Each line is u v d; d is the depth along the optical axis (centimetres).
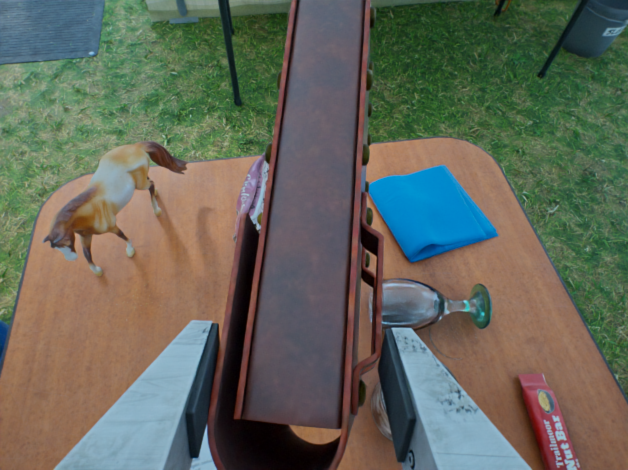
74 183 63.9
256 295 12.5
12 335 51.0
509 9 231.2
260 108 182.2
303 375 11.4
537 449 45.9
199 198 63.1
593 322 132.6
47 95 182.5
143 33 209.4
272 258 12.9
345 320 12.0
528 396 47.2
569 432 46.9
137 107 180.2
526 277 57.4
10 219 147.3
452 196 63.7
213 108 181.3
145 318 52.6
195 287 55.1
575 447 46.1
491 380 49.7
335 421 11.0
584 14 195.4
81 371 48.9
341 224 13.0
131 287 54.8
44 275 55.4
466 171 67.6
